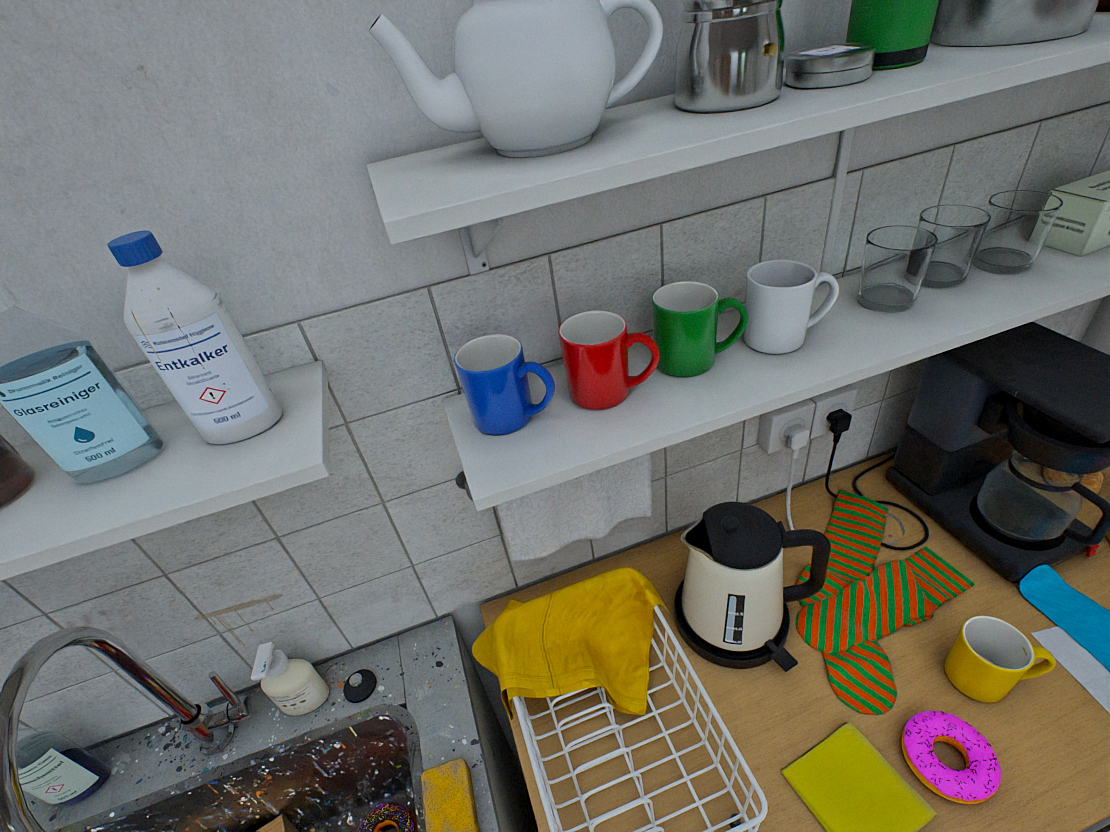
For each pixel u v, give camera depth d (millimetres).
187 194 546
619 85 515
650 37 504
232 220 570
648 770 778
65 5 450
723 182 719
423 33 534
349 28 514
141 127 507
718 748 787
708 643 876
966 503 998
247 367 538
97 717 888
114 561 741
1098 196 767
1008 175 857
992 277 789
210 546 776
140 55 480
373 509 830
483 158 514
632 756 795
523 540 868
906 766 740
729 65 495
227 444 564
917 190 818
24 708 832
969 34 586
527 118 456
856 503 1063
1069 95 815
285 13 495
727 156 467
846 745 758
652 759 788
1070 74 795
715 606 823
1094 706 763
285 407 602
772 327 694
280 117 535
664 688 862
